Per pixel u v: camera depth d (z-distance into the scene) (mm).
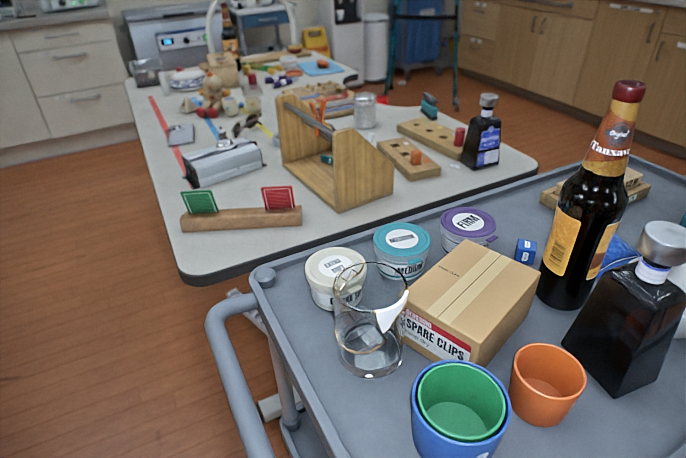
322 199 979
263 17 3168
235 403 432
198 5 3111
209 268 800
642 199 744
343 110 1405
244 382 456
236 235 884
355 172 903
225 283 1886
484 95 1002
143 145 1276
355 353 444
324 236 873
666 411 422
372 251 649
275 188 859
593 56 2977
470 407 423
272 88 1684
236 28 3656
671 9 2461
